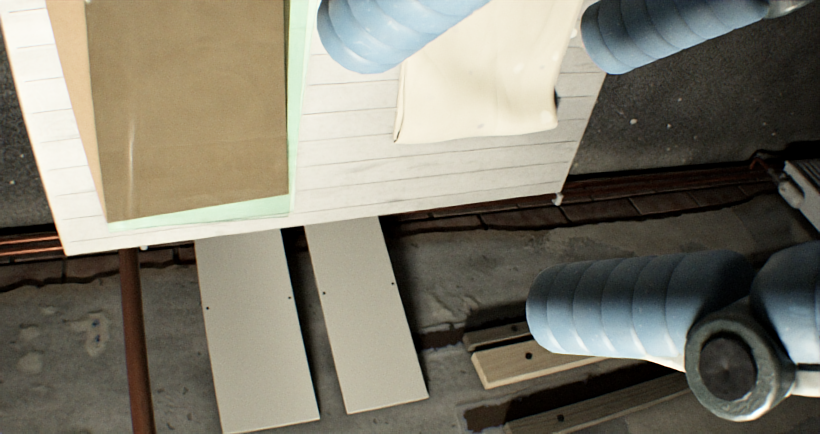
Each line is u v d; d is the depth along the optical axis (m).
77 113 0.502
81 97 0.493
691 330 0.077
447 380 1.117
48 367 0.966
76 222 0.590
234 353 1.023
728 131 1.727
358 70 0.094
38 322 1.024
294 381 1.027
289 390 1.017
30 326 1.013
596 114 1.488
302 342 1.066
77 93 0.489
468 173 0.732
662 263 0.087
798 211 1.753
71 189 0.562
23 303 1.044
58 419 0.904
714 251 0.082
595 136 1.543
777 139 1.855
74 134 0.524
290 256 1.263
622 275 0.091
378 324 1.122
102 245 0.623
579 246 1.446
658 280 0.084
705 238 1.561
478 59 0.615
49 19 0.437
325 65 0.569
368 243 1.203
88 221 0.595
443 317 1.223
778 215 1.713
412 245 1.350
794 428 1.153
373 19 0.081
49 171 0.538
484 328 1.221
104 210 0.583
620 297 0.089
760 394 0.069
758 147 1.845
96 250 0.624
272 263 1.128
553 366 1.151
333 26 0.088
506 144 0.720
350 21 0.085
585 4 0.614
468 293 1.280
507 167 0.748
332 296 1.126
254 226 0.679
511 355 1.154
